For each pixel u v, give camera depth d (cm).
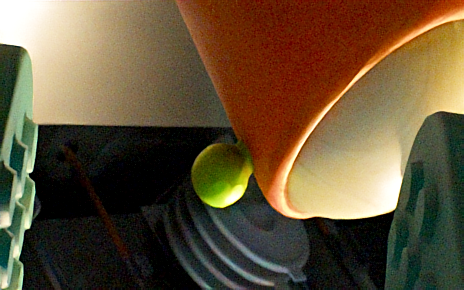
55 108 38.1
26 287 208.6
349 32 31.6
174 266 238.2
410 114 32.2
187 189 236.9
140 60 39.0
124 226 236.8
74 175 242.7
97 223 232.0
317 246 277.9
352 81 31.5
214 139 266.5
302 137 32.1
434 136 7.6
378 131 32.1
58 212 249.3
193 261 235.5
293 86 32.0
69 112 38.7
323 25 31.9
